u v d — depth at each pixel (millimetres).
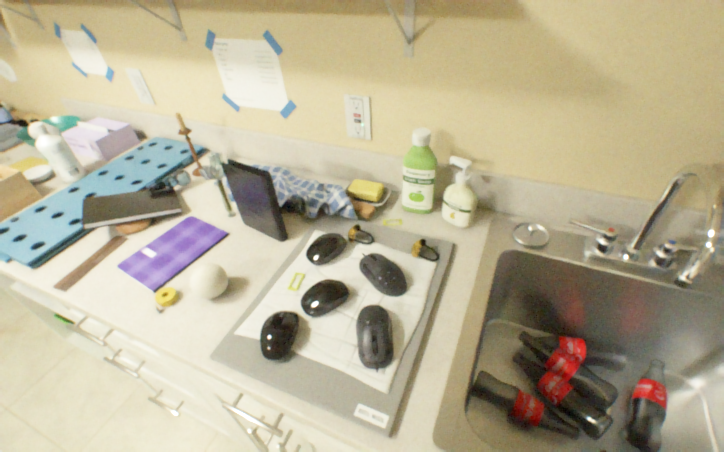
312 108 940
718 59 557
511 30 646
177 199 961
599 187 760
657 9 550
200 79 1040
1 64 1434
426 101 798
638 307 743
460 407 539
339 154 977
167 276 773
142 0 945
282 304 690
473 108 764
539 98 698
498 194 851
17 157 1248
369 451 514
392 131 883
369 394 553
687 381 789
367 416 529
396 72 784
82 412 1471
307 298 670
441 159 876
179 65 1039
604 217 778
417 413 540
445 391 559
